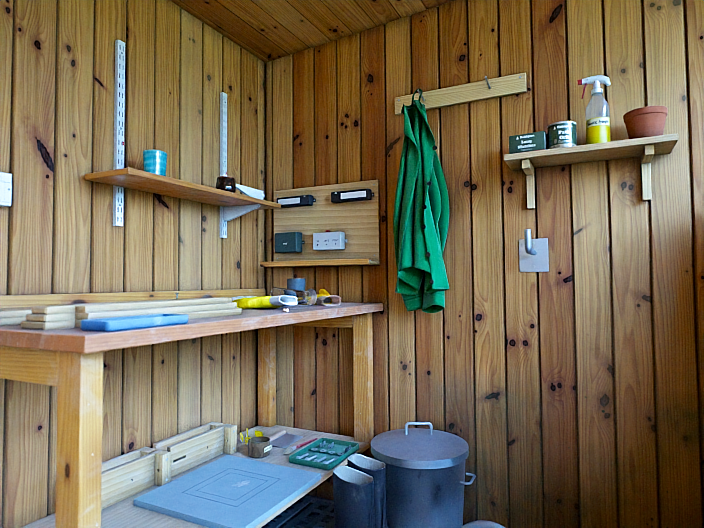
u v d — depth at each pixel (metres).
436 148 1.821
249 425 2.159
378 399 2.006
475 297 1.839
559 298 1.705
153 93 1.735
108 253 1.557
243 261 2.153
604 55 1.671
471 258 1.856
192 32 1.914
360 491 1.399
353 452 1.812
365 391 1.941
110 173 1.417
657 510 1.553
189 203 1.875
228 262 2.065
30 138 1.351
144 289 1.678
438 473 1.569
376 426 2.006
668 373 1.551
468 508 1.824
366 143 2.073
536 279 1.745
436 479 1.568
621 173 1.631
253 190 2.014
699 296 1.521
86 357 0.873
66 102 1.447
